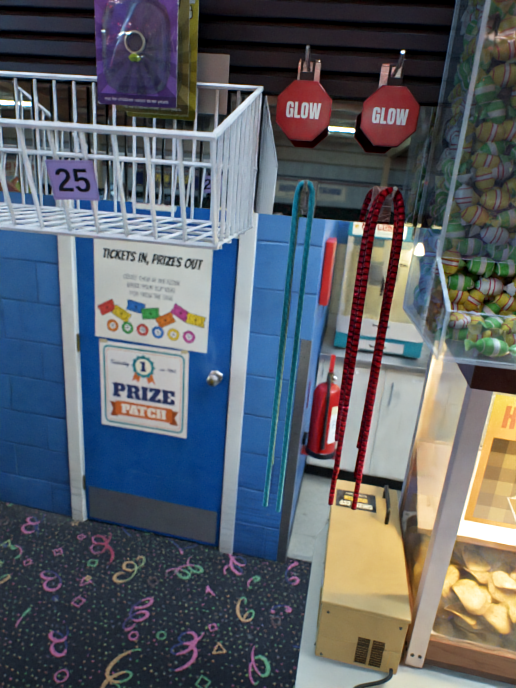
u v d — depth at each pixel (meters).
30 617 2.076
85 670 1.875
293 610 2.220
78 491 2.611
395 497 1.188
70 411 2.464
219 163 0.390
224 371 2.239
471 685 0.894
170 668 1.910
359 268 0.587
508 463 0.763
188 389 2.306
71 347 2.349
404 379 2.897
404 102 0.519
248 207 0.586
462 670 0.899
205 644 2.022
